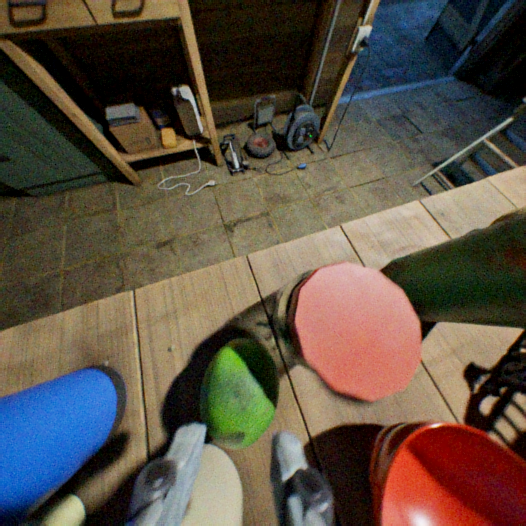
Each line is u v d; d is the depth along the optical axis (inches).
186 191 47.91
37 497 3.68
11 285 37.52
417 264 6.61
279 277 8.12
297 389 6.53
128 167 44.18
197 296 7.72
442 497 5.07
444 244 6.05
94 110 42.87
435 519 4.89
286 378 6.68
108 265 39.84
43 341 6.88
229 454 5.82
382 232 9.20
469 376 6.86
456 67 78.51
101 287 37.96
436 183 52.06
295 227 45.00
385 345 3.27
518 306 4.19
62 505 5.07
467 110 66.55
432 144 58.64
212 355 6.88
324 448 5.93
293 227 44.99
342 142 57.72
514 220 4.47
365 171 53.06
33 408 4.05
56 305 36.28
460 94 70.55
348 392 2.98
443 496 5.07
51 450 3.90
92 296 37.21
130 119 38.56
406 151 56.98
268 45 43.99
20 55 23.64
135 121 38.88
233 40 41.18
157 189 48.29
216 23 37.93
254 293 7.84
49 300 36.62
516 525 4.24
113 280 38.59
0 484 3.12
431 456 5.39
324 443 5.98
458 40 71.10
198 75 31.62
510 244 4.18
